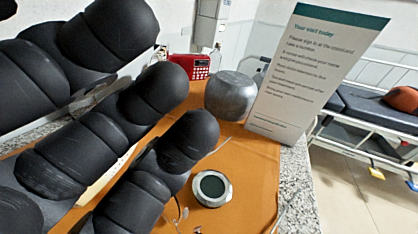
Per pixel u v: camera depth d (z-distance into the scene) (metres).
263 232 0.179
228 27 0.995
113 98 0.062
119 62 0.054
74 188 0.052
